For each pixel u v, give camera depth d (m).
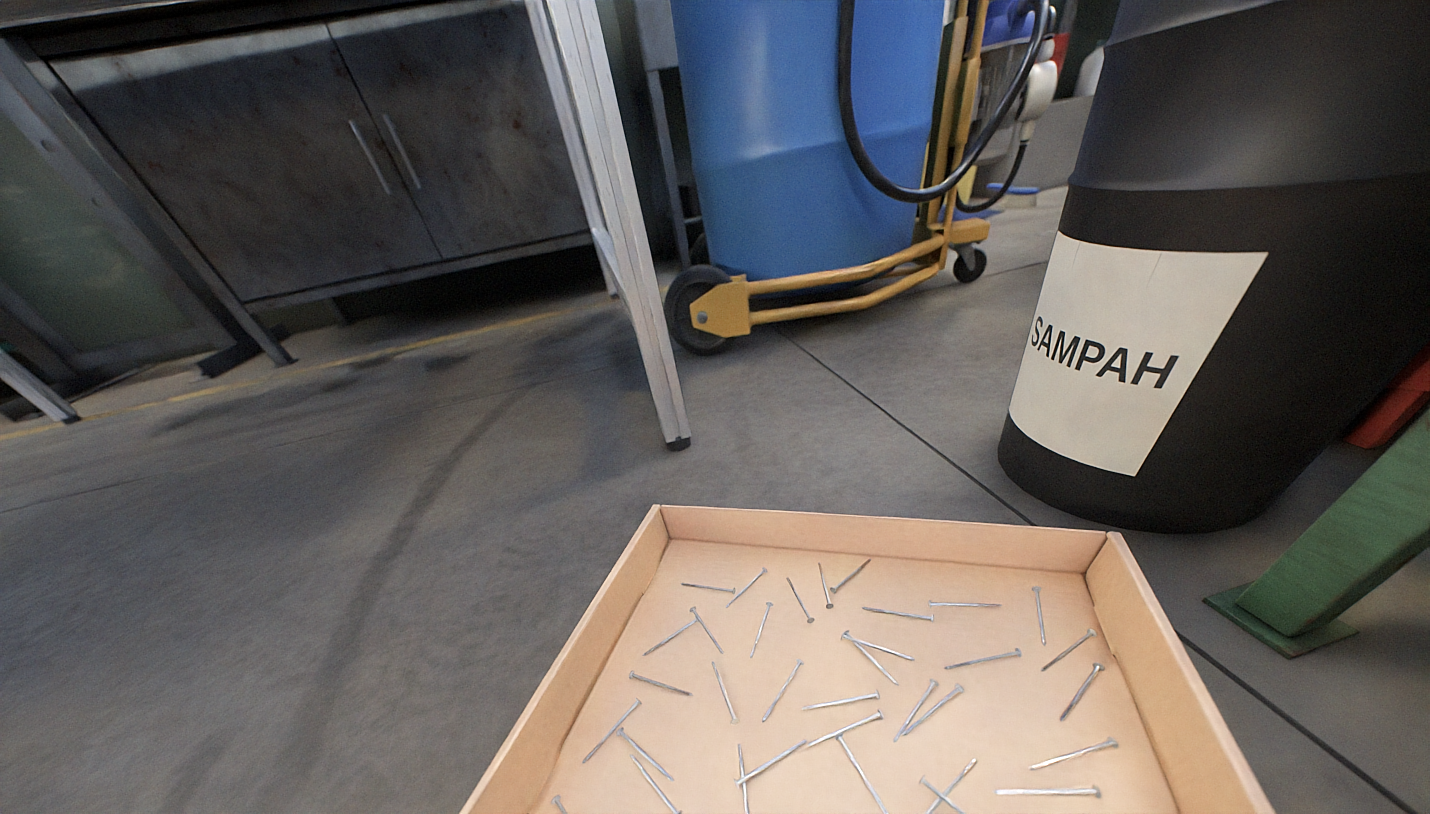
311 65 1.201
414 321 1.869
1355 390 0.333
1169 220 0.315
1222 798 0.246
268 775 0.385
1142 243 0.333
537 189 1.479
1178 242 0.316
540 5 1.149
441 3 1.192
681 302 0.955
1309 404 0.338
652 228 2.166
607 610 0.418
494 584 0.531
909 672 0.367
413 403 1.074
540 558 0.556
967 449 0.597
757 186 0.861
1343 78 0.240
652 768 0.339
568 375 1.063
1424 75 0.227
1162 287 0.333
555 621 0.472
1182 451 0.385
